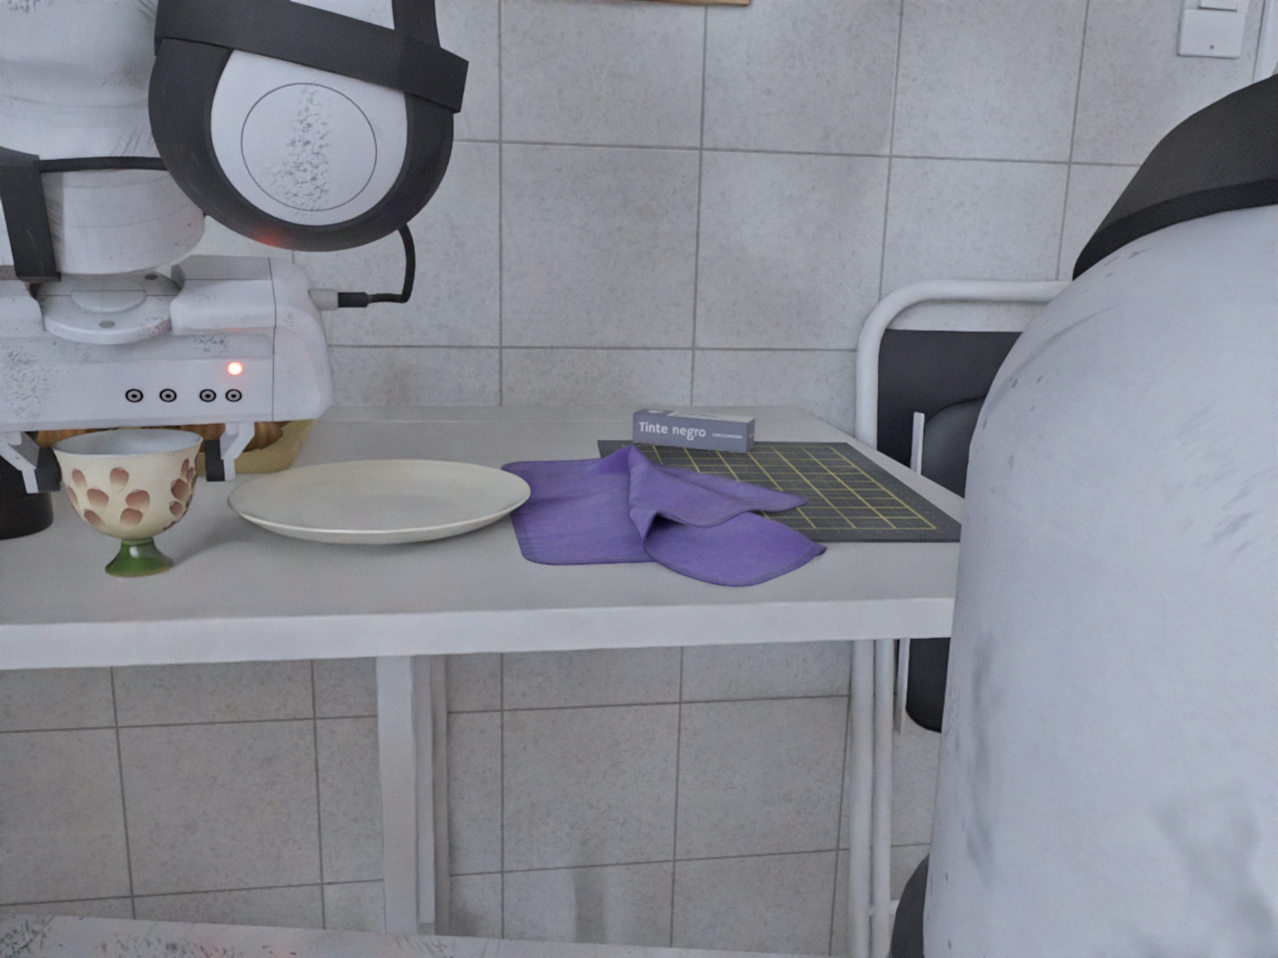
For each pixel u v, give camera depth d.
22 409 0.499
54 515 0.652
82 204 0.422
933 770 1.268
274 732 1.134
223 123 0.338
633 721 1.194
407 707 0.729
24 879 1.129
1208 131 0.122
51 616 0.488
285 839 1.164
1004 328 1.154
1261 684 0.086
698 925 1.267
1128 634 0.096
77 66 0.391
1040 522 0.106
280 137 0.341
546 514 0.677
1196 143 0.123
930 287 1.090
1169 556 0.092
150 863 1.146
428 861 1.133
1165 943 0.096
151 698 1.106
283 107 0.337
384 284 1.047
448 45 1.006
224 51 0.329
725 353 1.114
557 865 1.221
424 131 0.362
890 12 1.061
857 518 0.681
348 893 1.189
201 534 0.620
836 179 1.090
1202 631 0.090
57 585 0.529
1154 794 0.095
